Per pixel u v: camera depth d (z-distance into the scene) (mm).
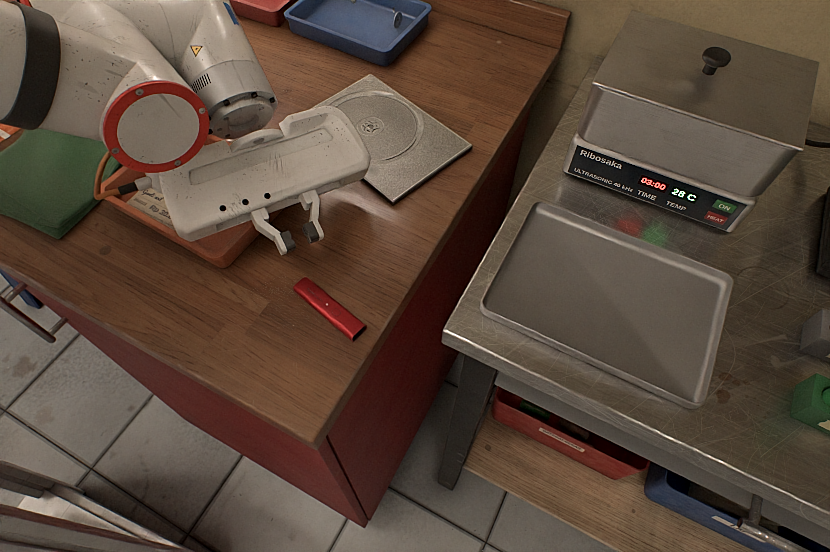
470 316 515
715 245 564
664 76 512
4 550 517
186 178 474
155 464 1252
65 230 564
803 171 624
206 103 486
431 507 1205
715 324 508
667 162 533
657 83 506
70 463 1251
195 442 1280
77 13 420
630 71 516
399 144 635
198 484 1228
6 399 1335
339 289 531
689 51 534
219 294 526
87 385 1356
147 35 459
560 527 1185
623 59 526
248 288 530
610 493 1038
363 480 854
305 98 688
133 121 386
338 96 680
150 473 1241
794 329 510
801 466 441
